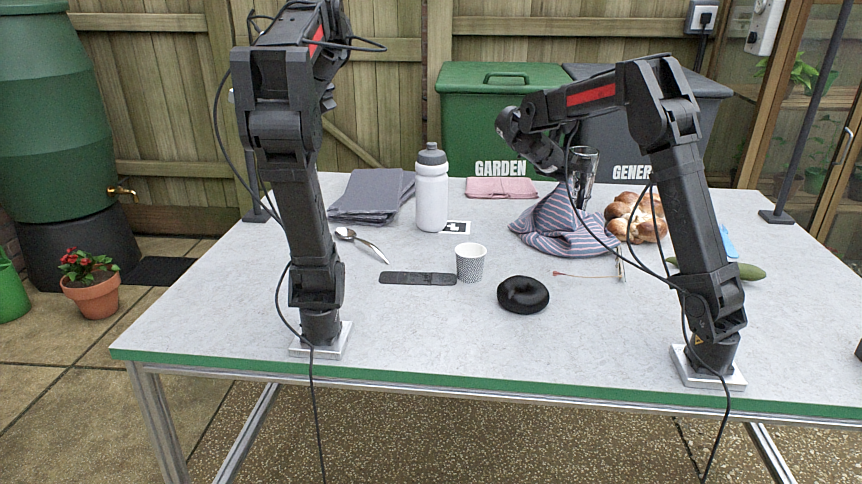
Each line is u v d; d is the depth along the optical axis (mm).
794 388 771
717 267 739
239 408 1693
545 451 1545
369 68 2283
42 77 1933
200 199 2713
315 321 807
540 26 2170
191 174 2601
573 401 807
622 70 751
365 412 1679
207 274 1055
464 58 2298
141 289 2323
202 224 2775
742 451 1547
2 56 1857
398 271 1061
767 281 1037
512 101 1759
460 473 1477
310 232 727
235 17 2230
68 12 2339
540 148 981
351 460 1515
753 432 1340
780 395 758
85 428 1619
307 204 689
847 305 963
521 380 786
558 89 893
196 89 2452
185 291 999
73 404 1708
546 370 804
